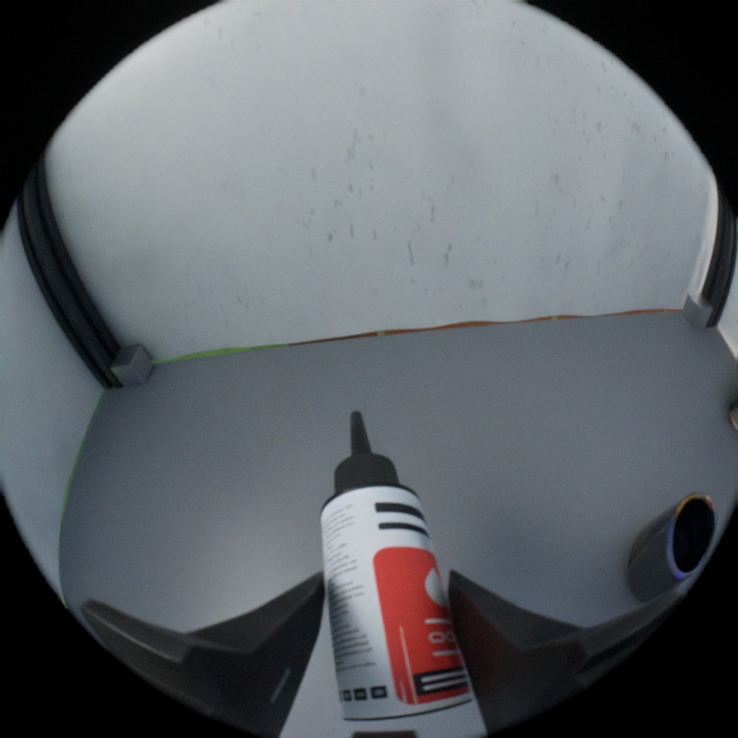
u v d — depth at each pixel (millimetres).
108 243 278
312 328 377
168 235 289
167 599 202
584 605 169
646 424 259
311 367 361
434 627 83
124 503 265
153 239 289
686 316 340
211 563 228
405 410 312
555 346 341
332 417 316
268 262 317
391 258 323
